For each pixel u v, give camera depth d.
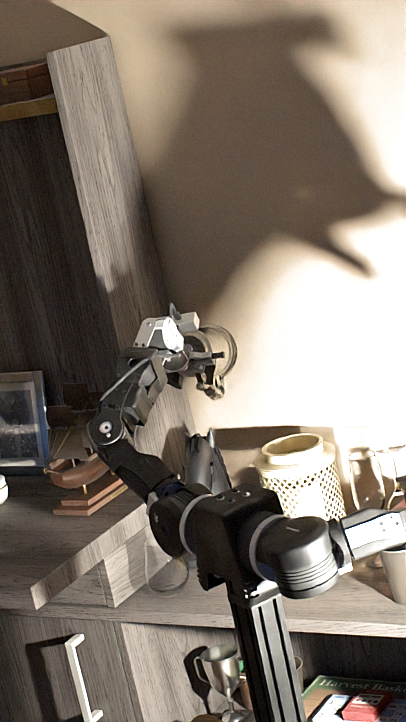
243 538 2.386
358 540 2.308
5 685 3.231
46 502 3.227
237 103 2.975
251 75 2.941
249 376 3.163
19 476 3.439
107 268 3.022
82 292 3.282
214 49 2.963
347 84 2.847
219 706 3.300
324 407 3.095
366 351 3.006
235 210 3.054
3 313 3.411
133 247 3.100
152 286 3.151
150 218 3.161
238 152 3.008
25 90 3.023
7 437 3.444
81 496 3.140
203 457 3.060
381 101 2.824
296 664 3.205
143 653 3.072
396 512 2.321
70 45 3.125
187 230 3.125
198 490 2.576
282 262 3.038
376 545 2.312
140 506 3.084
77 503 3.123
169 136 3.076
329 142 2.903
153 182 3.130
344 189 2.919
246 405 3.189
